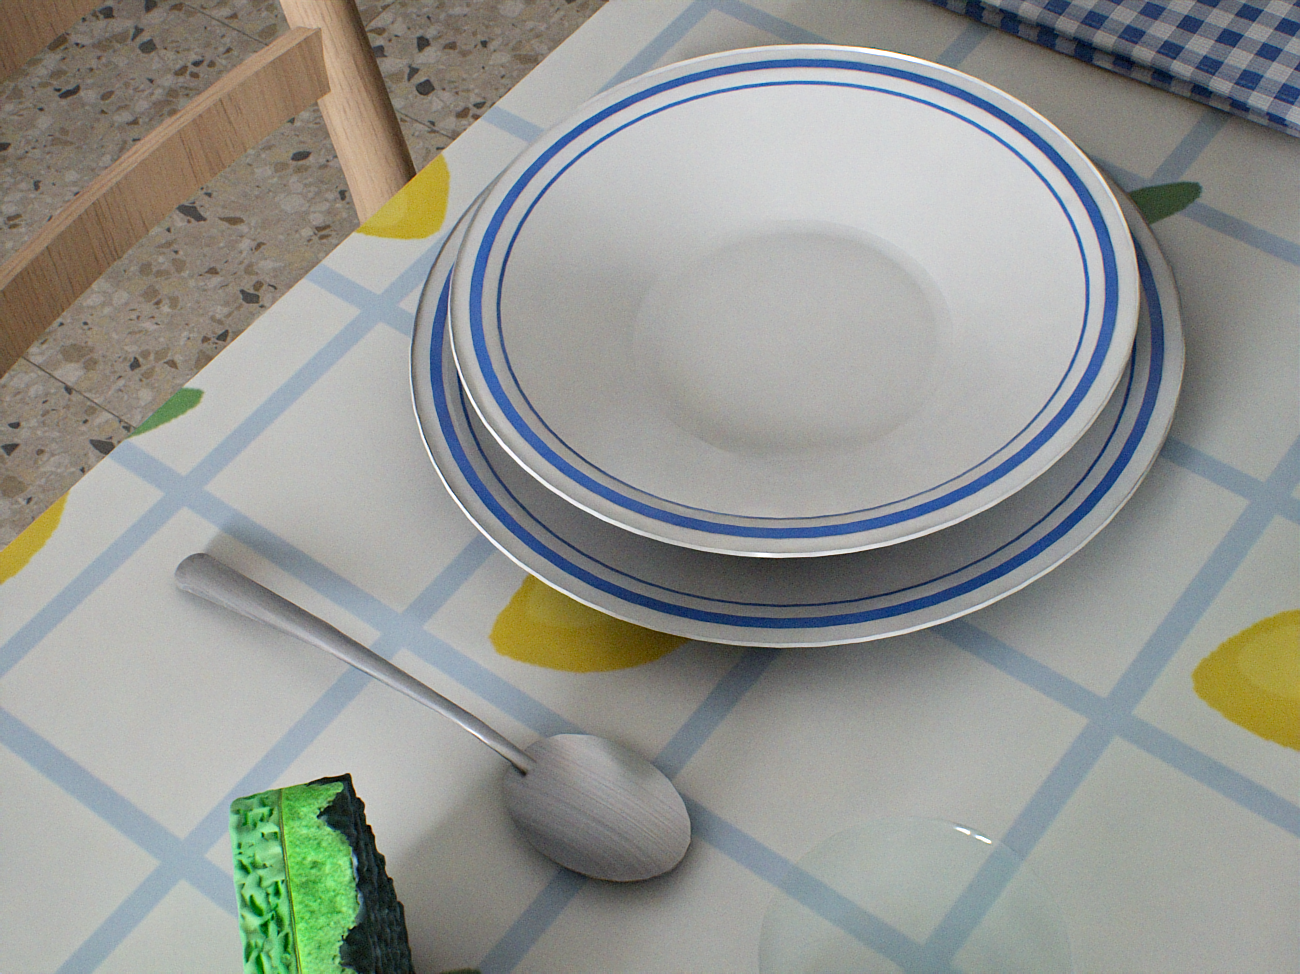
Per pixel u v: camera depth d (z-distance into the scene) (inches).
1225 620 26.14
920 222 29.29
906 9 33.25
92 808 25.82
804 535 25.20
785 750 25.54
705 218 29.77
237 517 28.31
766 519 25.51
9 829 25.73
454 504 28.15
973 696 25.78
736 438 27.63
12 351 39.47
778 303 28.97
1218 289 29.33
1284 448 27.62
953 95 29.45
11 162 76.56
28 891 25.21
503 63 77.64
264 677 26.75
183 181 41.59
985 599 25.54
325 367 29.77
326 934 19.98
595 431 26.97
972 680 25.91
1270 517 27.00
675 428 27.71
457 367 27.19
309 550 27.89
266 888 20.33
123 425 68.71
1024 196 28.59
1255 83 30.99
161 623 27.38
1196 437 27.84
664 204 29.68
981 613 26.48
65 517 28.54
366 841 21.93
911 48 32.71
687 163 29.85
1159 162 30.85
